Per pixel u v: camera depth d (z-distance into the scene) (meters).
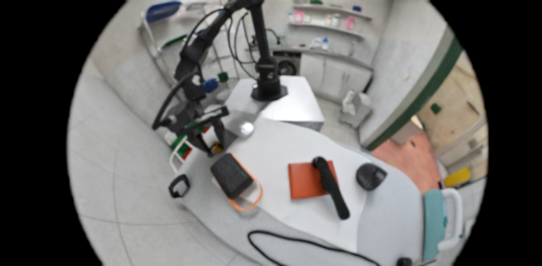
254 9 0.149
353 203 0.185
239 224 0.176
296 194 0.193
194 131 0.203
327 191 0.171
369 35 0.758
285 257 0.138
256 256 0.139
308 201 0.199
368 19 0.518
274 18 1.154
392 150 1.185
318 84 1.662
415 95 0.388
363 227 0.151
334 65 1.233
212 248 0.138
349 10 0.512
